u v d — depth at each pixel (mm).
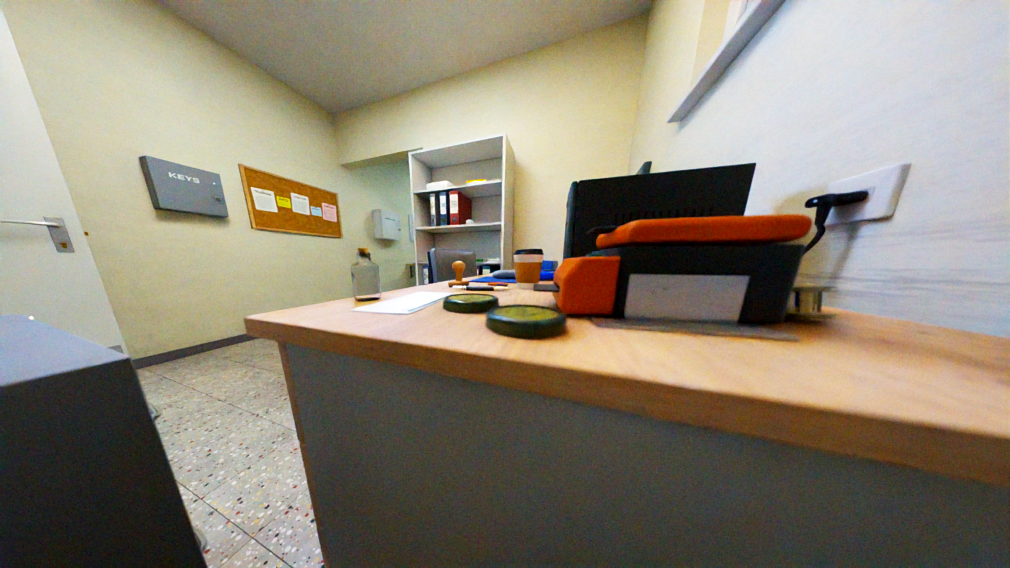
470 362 149
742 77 562
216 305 1628
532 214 1831
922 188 265
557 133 1658
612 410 132
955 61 249
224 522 550
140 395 203
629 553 147
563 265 302
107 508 191
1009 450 77
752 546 120
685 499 128
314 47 1589
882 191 291
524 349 151
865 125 320
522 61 1645
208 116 1527
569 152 1655
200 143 1502
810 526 110
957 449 82
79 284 1064
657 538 138
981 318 222
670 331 187
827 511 106
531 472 161
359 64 1727
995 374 118
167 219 1399
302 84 1922
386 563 257
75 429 176
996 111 222
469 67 1754
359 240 2736
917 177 269
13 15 980
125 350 1189
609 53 1466
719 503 122
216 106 1558
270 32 1485
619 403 120
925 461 85
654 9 1267
